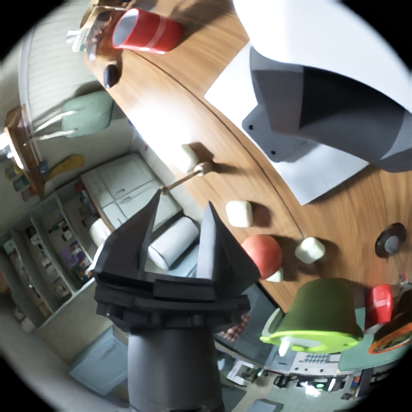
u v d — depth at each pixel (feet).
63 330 1.928
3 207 1.109
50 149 1.848
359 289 0.508
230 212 0.803
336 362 1.176
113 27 0.285
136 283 0.197
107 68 0.655
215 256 0.322
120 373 1.728
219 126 0.647
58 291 2.098
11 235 1.451
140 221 0.270
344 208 0.465
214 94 0.520
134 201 4.222
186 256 4.959
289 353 3.030
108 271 0.166
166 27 0.296
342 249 0.540
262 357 3.320
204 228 0.421
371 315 0.287
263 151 0.525
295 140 0.426
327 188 0.454
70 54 0.588
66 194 3.345
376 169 0.283
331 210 0.515
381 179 0.278
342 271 0.578
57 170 2.356
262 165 0.635
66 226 3.134
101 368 1.530
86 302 2.946
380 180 0.284
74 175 3.277
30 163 1.475
